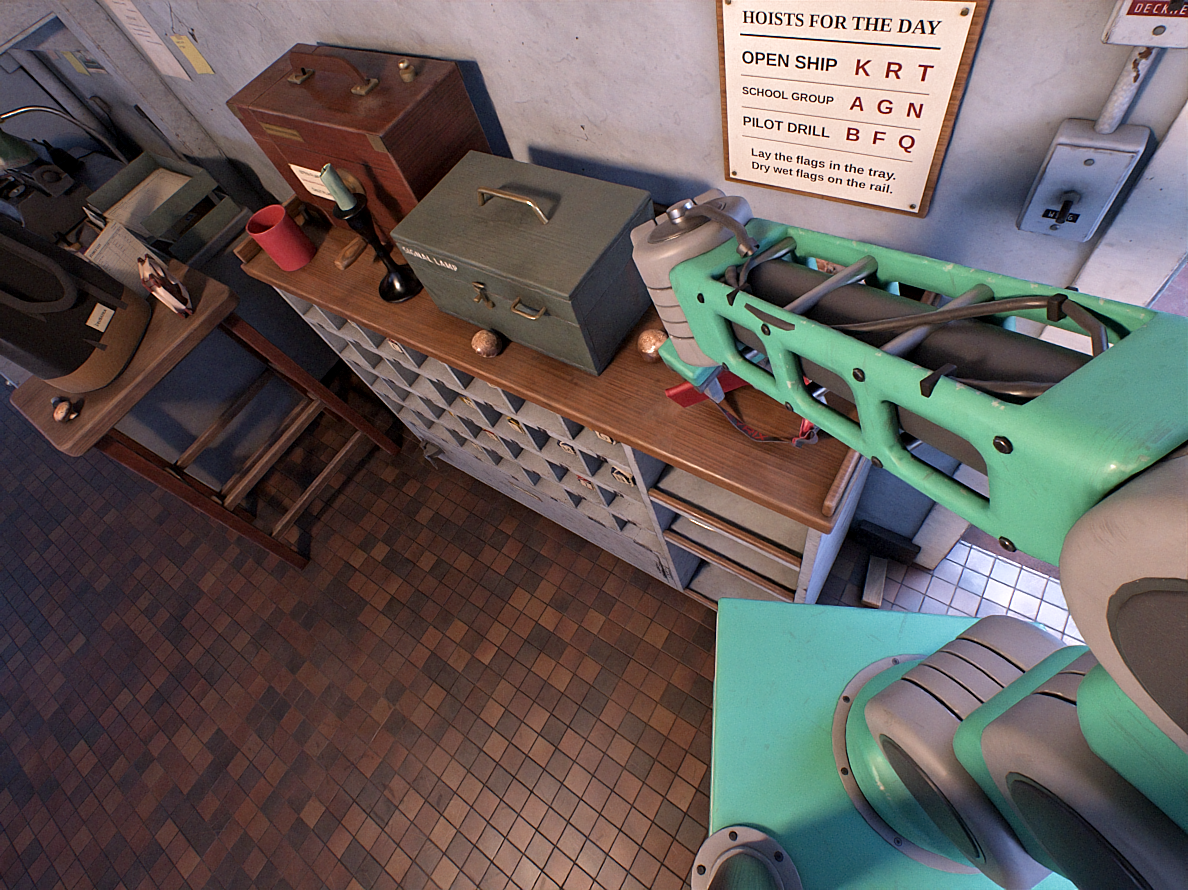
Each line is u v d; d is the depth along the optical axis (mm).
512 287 797
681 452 780
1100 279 686
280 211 1163
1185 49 501
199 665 1854
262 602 1918
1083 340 760
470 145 1008
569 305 747
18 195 1830
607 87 860
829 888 486
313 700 1710
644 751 1448
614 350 883
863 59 634
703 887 500
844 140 717
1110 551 139
